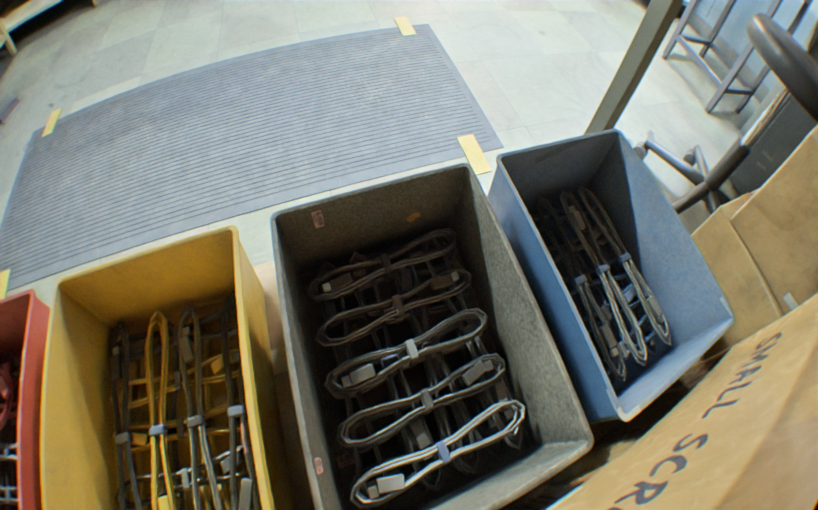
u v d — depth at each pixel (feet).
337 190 2.590
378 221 1.595
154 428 1.127
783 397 0.499
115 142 2.667
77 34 3.721
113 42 3.552
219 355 1.361
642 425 1.150
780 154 2.476
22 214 2.173
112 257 2.125
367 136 2.885
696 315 1.451
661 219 1.604
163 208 2.361
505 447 1.361
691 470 0.572
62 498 0.750
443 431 1.350
